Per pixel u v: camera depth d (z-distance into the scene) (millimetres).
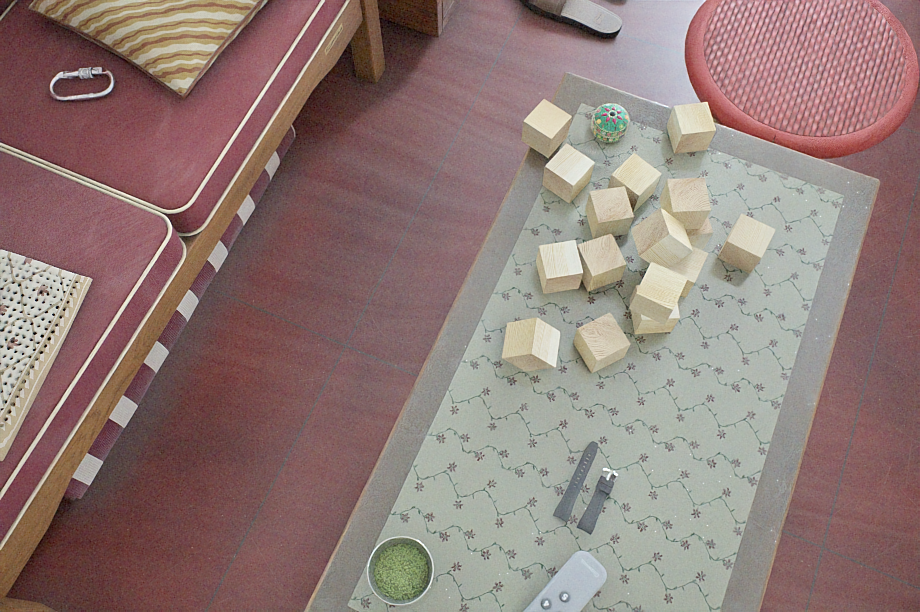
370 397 1575
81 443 1282
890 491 1501
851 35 1409
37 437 1164
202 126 1359
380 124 1819
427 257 1691
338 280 1671
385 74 1872
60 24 1388
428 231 1714
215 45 1362
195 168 1332
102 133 1351
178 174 1325
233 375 1593
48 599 1434
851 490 1502
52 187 1319
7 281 1236
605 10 1919
